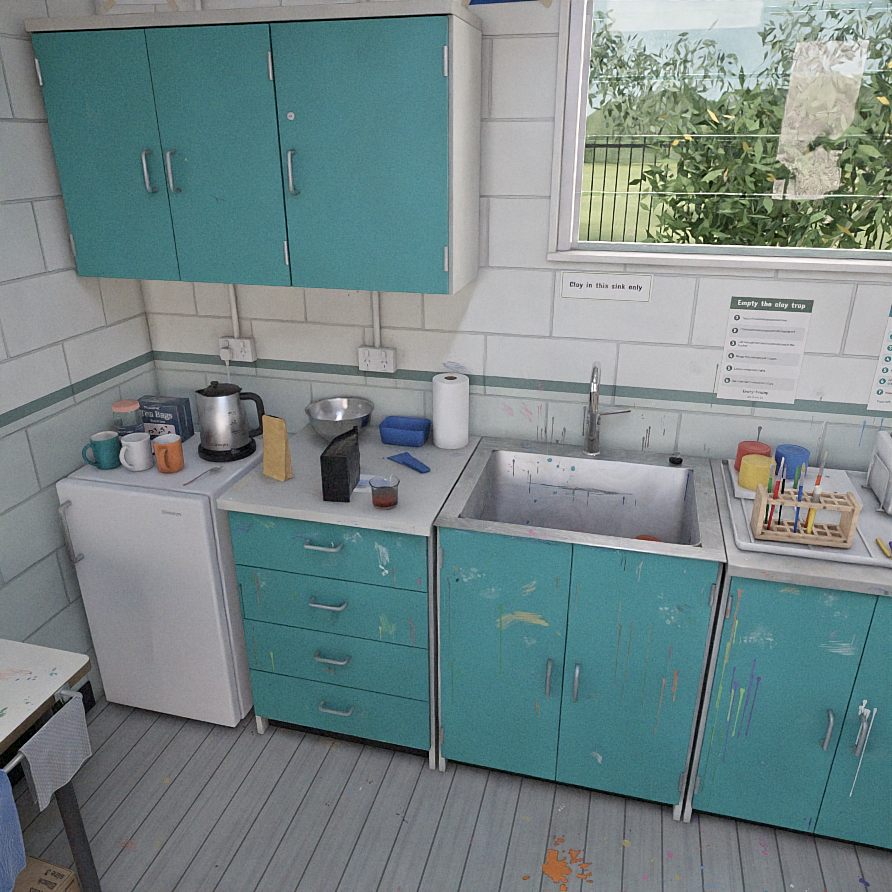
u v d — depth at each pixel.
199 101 1.842
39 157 2.017
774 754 1.844
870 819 1.845
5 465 2.008
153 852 1.943
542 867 1.901
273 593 2.066
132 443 2.133
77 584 2.324
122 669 2.338
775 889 1.844
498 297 2.186
